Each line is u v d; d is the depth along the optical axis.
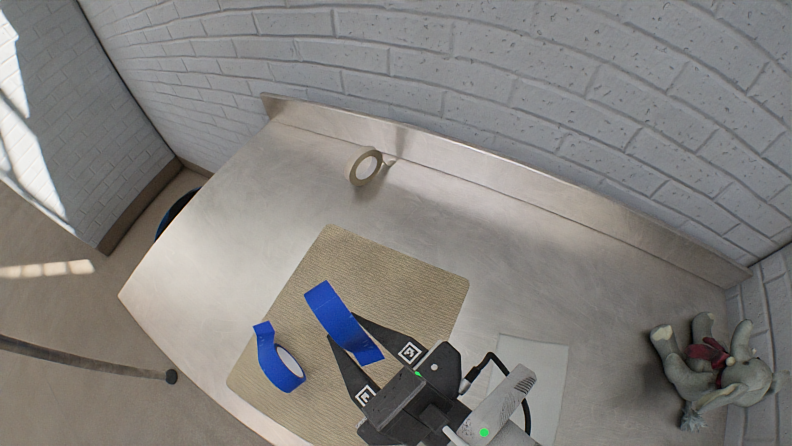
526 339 0.416
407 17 0.423
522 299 0.459
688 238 0.415
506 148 0.578
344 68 0.576
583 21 0.303
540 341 0.412
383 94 0.599
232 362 0.385
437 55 0.467
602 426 0.322
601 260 0.499
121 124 1.230
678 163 0.384
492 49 0.413
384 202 0.573
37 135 0.705
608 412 0.335
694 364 0.305
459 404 0.194
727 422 0.282
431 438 0.172
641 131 0.387
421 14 0.409
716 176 0.345
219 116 0.988
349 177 0.541
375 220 0.548
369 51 0.515
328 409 0.354
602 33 0.302
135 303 0.422
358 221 0.546
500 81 0.457
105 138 1.153
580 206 0.511
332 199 0.576
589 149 0.477
